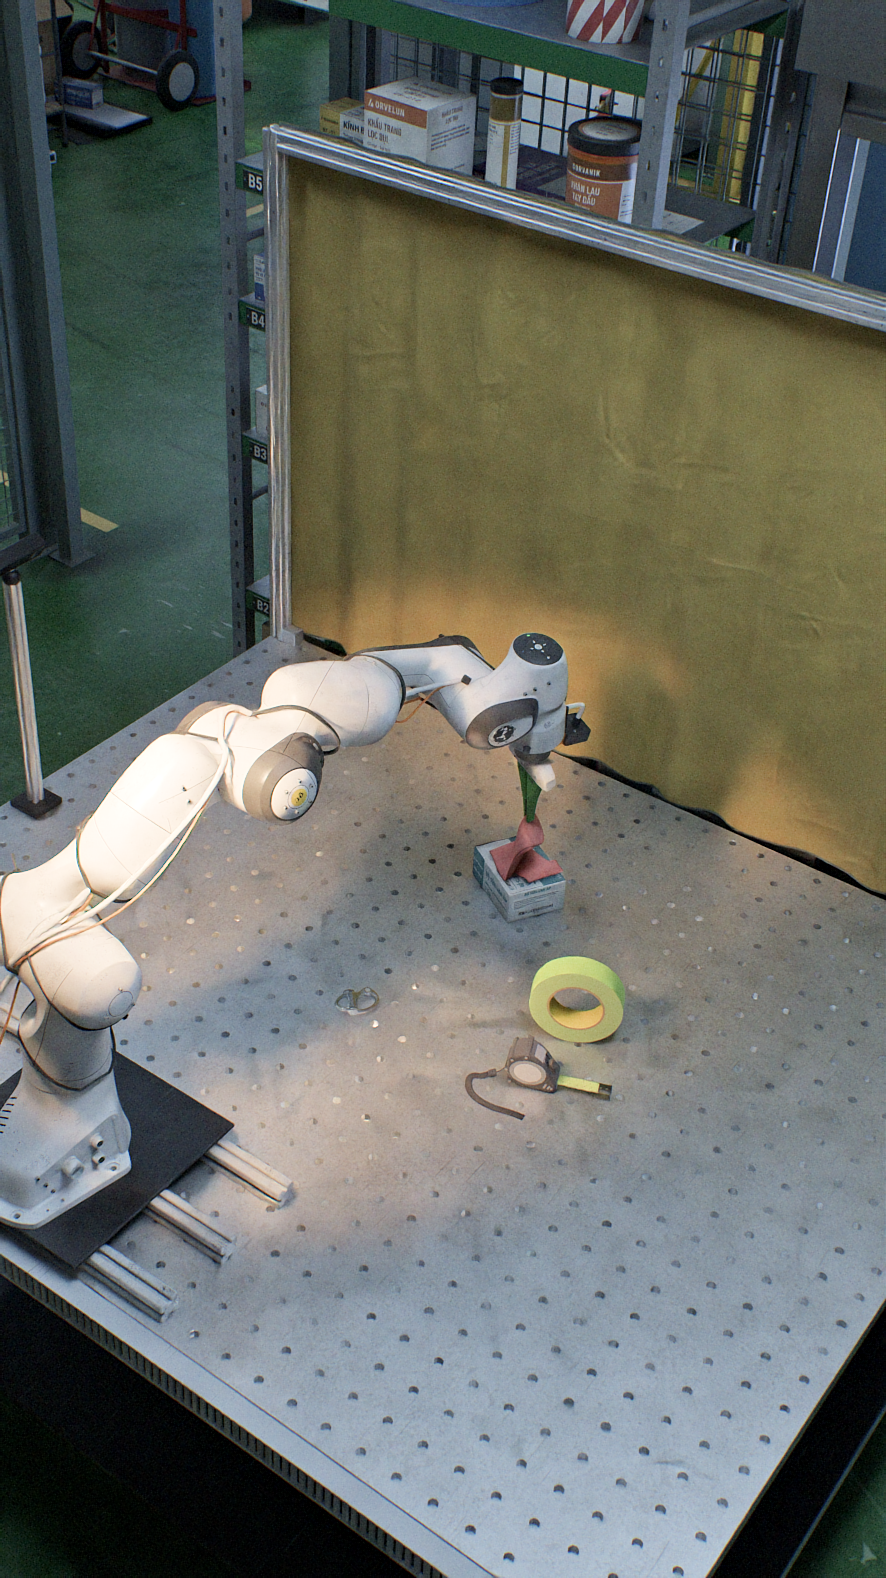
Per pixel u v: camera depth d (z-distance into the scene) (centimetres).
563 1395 219.2
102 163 756.5
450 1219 239.1
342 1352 222.6
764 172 320.7
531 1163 247.2
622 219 300.1
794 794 297.2
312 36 911.3
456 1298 229.4
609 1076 260.6
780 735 292.3
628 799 312.4
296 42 902.3
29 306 467.1
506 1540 204.6
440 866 296.1
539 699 253.3
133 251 684.0
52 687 456.4
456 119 315.2
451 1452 212.7
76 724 444.3
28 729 294.1
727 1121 254.8
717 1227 240.1
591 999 272.9
